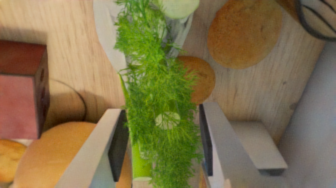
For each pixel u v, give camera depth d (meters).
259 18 0.239
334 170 0.300
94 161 0.090
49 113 0.307
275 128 0.381
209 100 0.328
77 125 0.279
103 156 0.095
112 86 0.294
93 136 0.105
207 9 0.251
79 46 0.258
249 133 0.344
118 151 0.108
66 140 0.256
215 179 0.098
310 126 0.336
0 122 0.239
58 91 0.289
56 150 0.248
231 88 0.320
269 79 0.319
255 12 0.237
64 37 0.250
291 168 0.384
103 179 0.093
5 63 0.219
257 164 0.307
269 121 0.369
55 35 0.248
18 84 0.216
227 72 0.303
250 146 0.327
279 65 0.307
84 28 0.247
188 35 0.266
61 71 0.273
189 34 0.265
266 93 0.333
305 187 0.354
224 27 0.247
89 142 0.101
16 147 0.322
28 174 0.242
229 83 0.314
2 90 0.218
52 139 0.258
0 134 0.248
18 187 0.247
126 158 0.293
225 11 0.245
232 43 0.250
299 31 0.281
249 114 0.354
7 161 0.314
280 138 0.398
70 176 0.084
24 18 0.234
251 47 0.249
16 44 0.241
